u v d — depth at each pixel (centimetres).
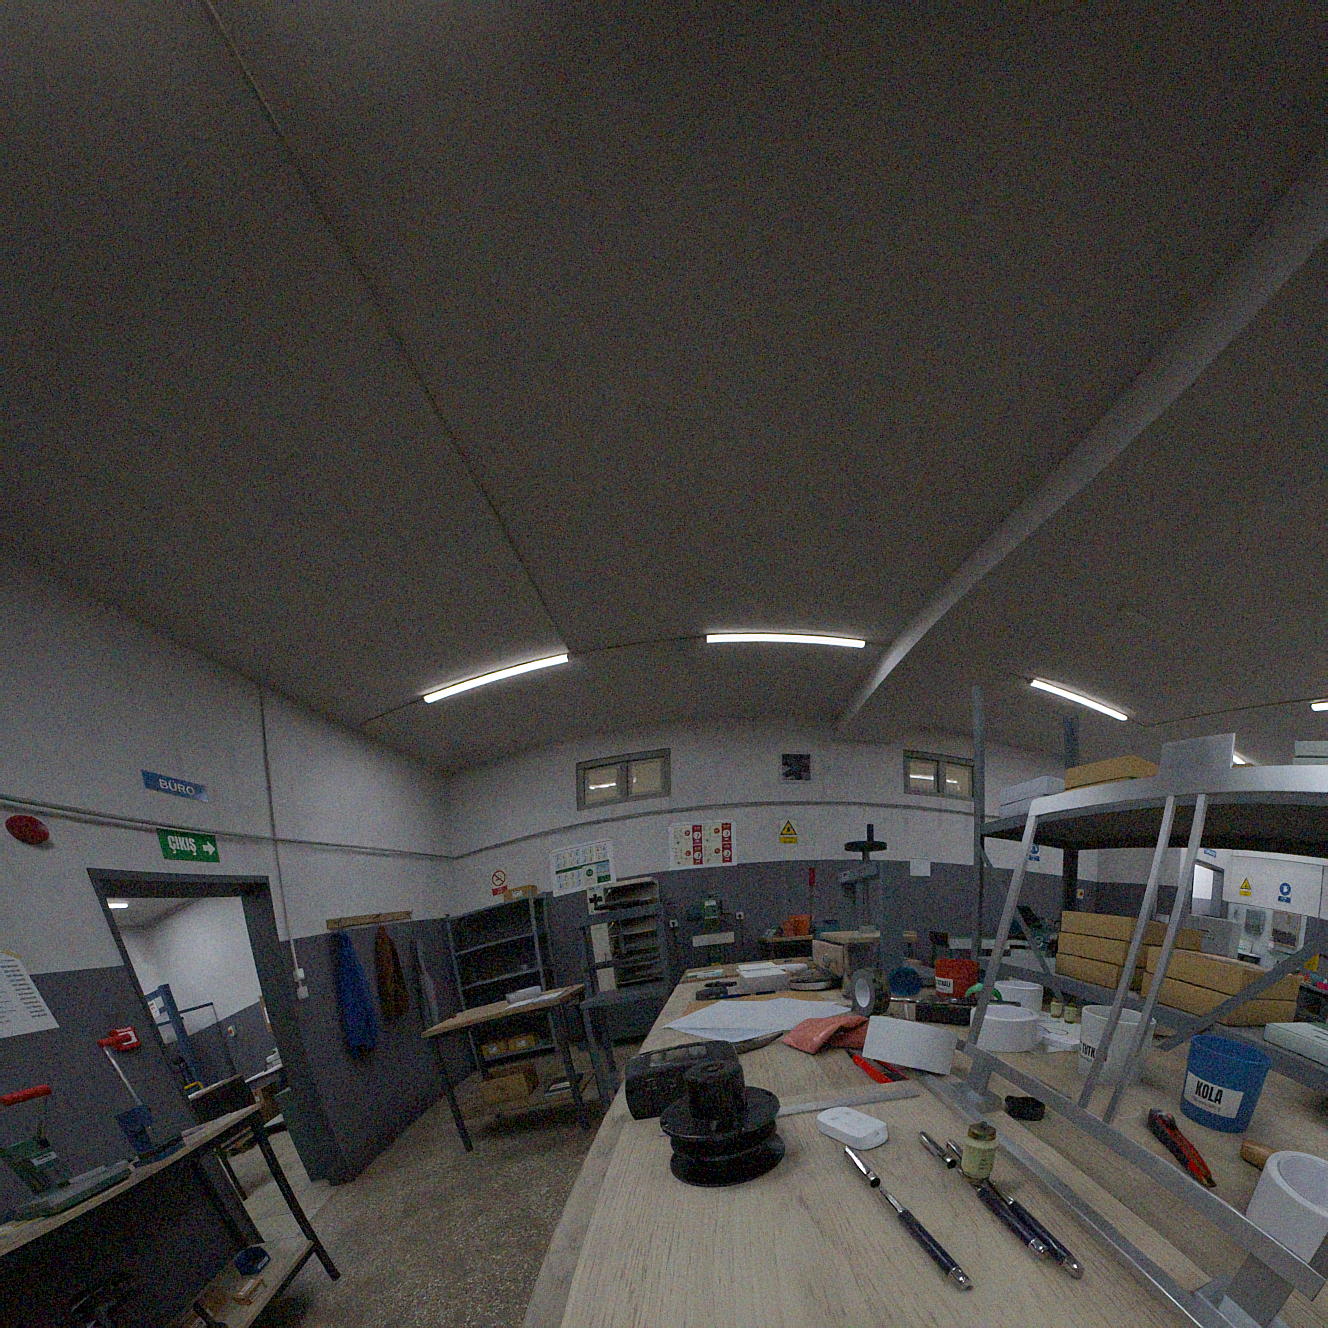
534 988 227.6
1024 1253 24.0
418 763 198.1
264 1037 245.2
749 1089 35.4
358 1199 166.9
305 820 103.1
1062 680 251.3
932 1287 22.1
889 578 143.1
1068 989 96.0
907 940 103.6
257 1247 78.9
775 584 142.6
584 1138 234.6
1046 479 58.6
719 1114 30.3
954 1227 26.3
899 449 52.7
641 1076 38.9
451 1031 190.3
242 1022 219.2
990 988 39.2
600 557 86.3
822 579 142.2
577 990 235.9
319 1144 162.3
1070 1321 19.6
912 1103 42.1
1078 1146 38.1
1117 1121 42.4
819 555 119.9
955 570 132.2
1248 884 420.7
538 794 308.1
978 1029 40.7
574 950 396.0
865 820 432.4
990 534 98.8
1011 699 304.5
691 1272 22.9
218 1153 121.6
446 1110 282.5
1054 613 142.5
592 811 339.1
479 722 193.8
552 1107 277.0
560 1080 255.4
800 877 441.7
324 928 145.1
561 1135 238.4
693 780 359.7
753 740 357.4
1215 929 170.5
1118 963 84.4
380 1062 222.3
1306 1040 49.0
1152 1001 23.4
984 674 262.3
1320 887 327.0
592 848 356.9
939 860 476.5
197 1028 178.1
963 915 515.9
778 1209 28.0
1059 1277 22.2
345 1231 140.9
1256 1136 39.0
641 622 152.7
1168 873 431.5
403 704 121.8
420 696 124.8
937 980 93.2
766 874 429.4
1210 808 58.2
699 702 291.5
